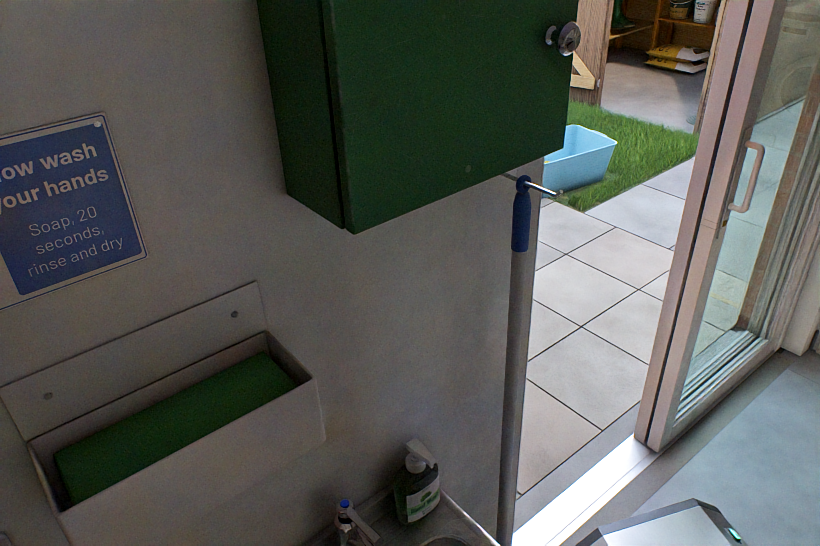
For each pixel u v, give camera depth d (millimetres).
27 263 565
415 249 883
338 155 588
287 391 704
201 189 643
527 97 703
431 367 1021
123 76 554
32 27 497
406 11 556
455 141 660
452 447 1165
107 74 545
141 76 563
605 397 2505
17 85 507
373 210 627
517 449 1341
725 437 2316
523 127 720
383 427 1005
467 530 1055
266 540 936
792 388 2510
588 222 3684
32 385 612
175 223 641
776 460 2221
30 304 583
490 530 1417
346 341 870
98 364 646
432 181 662
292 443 709
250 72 626
